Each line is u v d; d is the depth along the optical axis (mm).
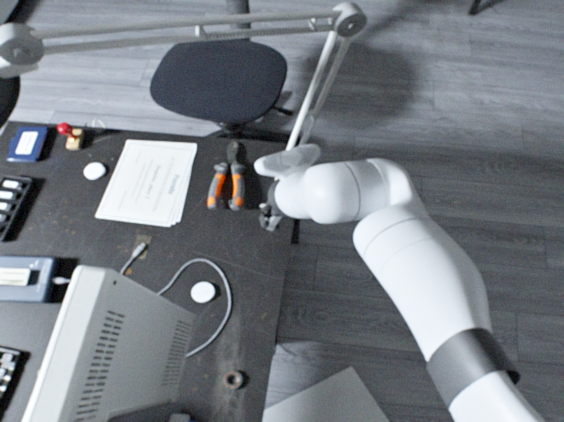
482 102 1912
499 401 230
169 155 936
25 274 779
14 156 921
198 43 1456
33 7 2228
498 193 1706
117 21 2164
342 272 1564
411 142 1818
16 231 860
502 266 1571
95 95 1944
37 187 905
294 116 1884
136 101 1926
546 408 1352
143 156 935
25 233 858
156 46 2079
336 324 1482
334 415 1343
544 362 1417
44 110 1910
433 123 1861
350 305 1511
